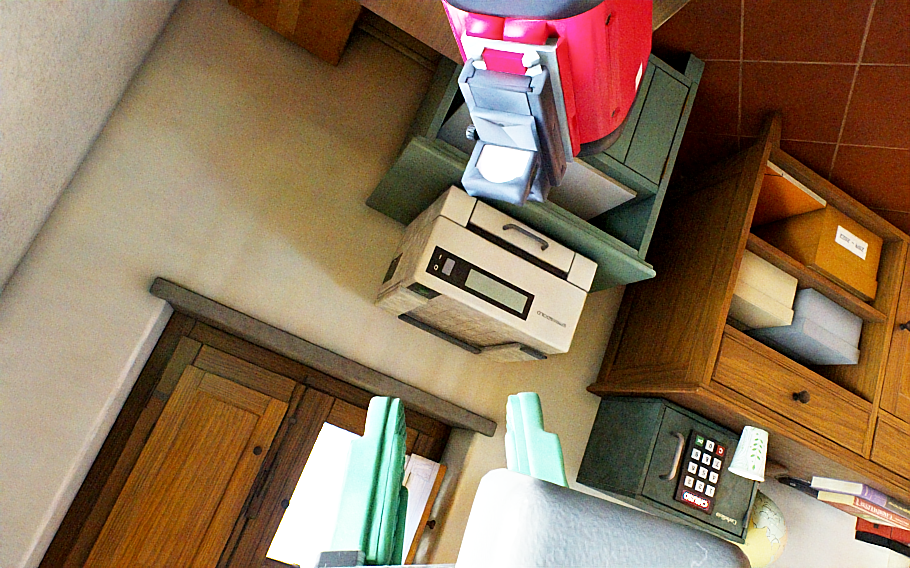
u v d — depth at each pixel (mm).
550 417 1757
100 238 1405
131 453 1506
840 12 1284
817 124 1602
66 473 1323
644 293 1791
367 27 1703
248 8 1523
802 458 1576
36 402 1320
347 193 1629
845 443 1532
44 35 1022
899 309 1670
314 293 1563
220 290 1483
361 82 1685
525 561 52
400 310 1486
